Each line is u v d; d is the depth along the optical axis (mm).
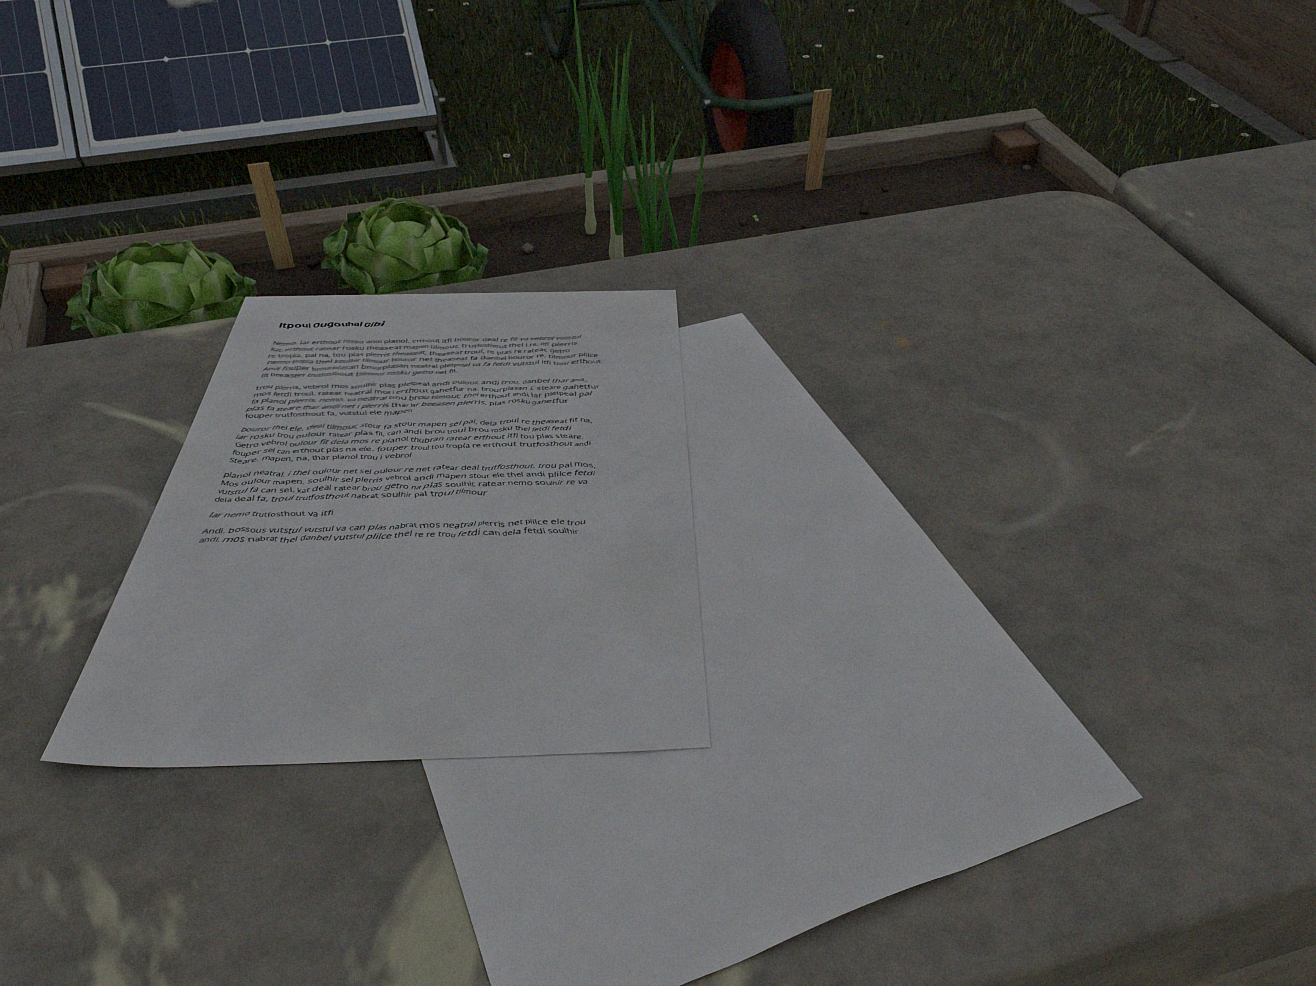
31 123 2190
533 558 445
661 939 333
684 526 456
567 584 435
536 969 328
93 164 2219
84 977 328
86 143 2194
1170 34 2928
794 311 572
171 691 399
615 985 324
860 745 382
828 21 3108
